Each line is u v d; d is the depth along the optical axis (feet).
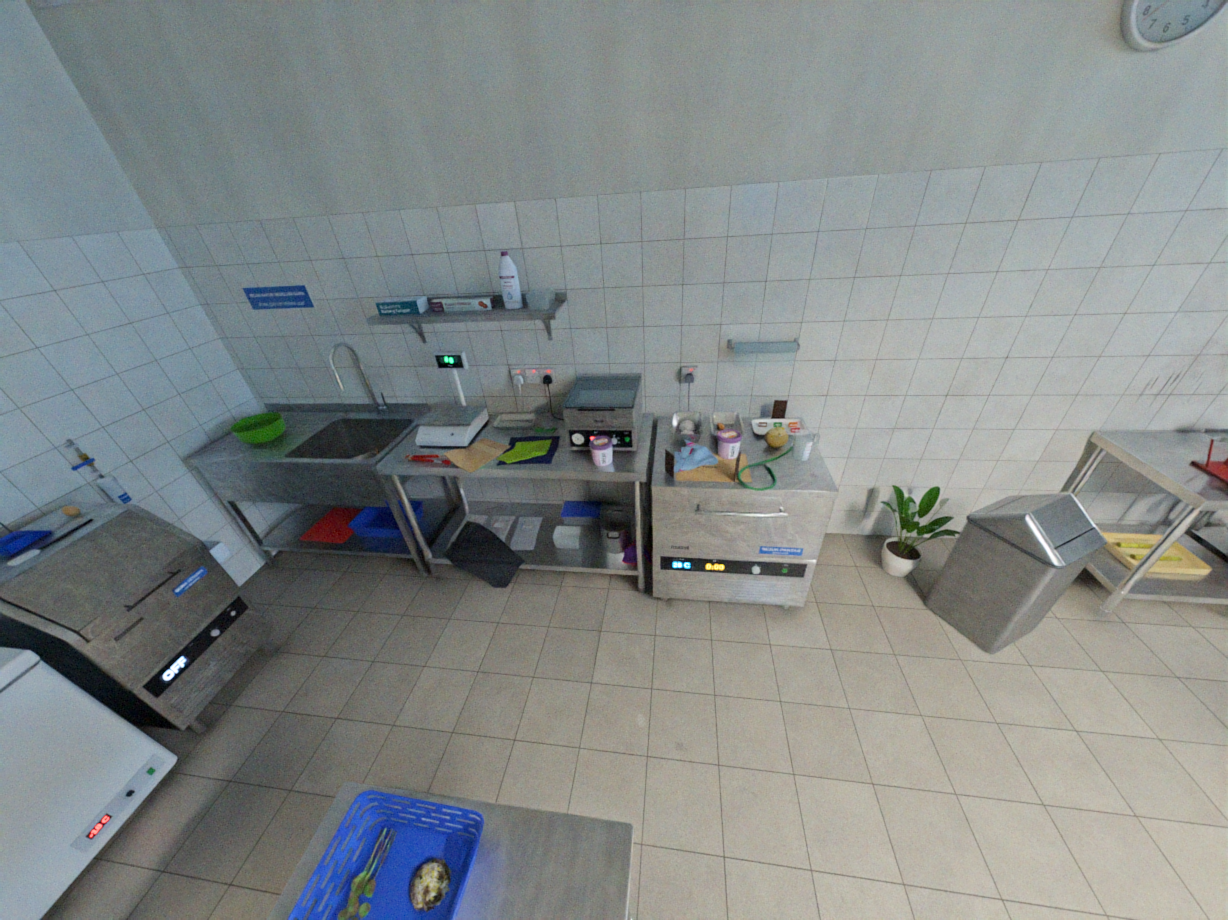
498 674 7.236
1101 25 4.883
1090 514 8.376
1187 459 6.601
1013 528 6.132
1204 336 6.449
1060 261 6.170
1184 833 5.026
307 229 7.342
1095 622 7.314
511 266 6.753
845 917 4.644
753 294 6.967
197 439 8.427
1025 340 6.808
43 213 6.323
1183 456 6.670
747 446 7.119
